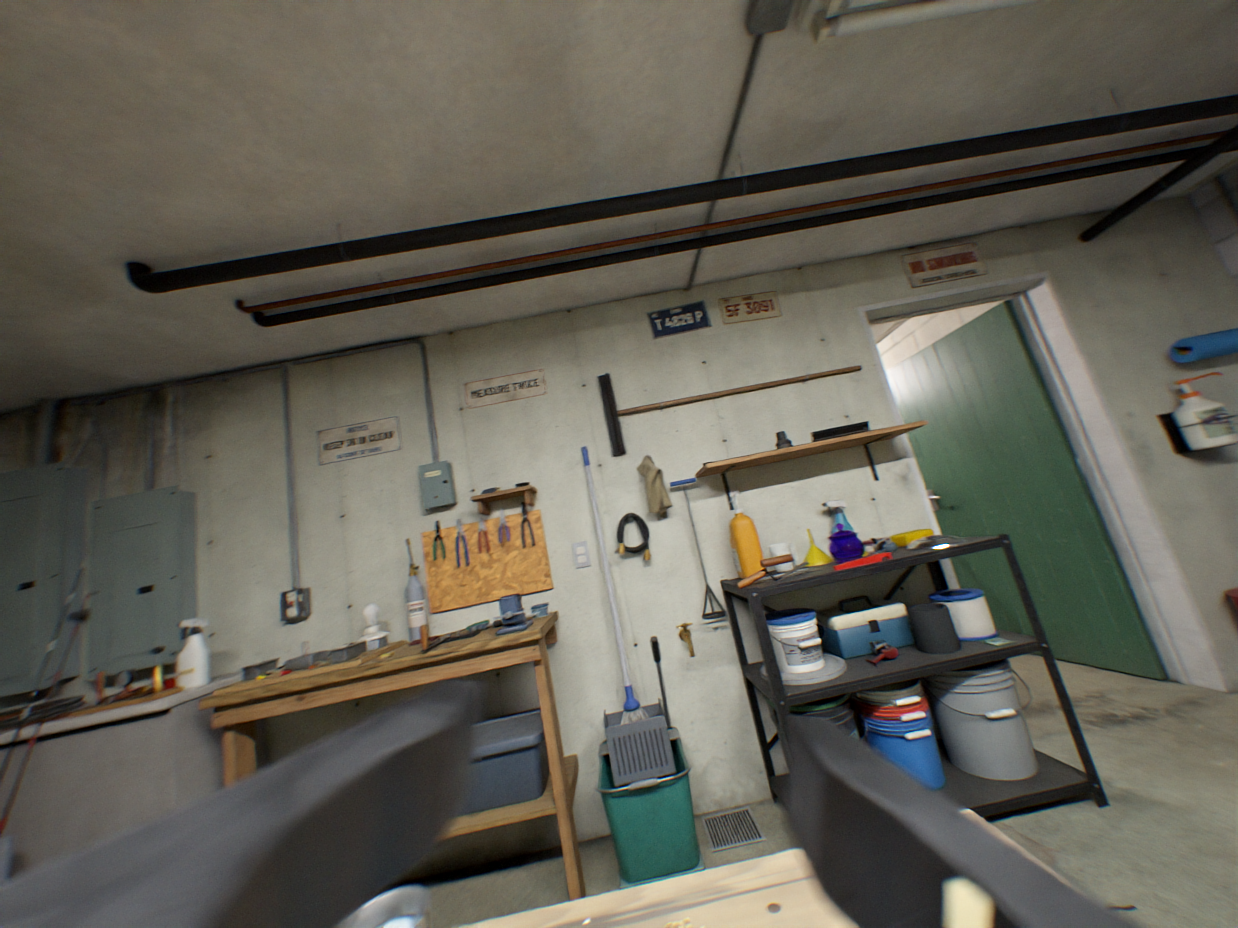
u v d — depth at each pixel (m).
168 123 1.065
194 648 1.607
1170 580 1.970
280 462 2.061
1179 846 1.208
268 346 2.009
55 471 1.958
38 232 1.266
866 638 1.694
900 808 0.076
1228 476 2.028
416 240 1.447
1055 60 1.382
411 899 0.447
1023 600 1.518
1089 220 2.295
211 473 2.052
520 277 1.797
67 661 1.846
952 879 0.065
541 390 2.123
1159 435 2.067
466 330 2.189
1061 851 1.267
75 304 1.549
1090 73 1.455
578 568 1.960
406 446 2.073
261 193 1.286
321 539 1.990
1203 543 1.969
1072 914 0.058
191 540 1.967
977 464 2.740
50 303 1.523
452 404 2.113
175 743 1.466
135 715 1.450
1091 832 1.310
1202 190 2.270
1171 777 1.458
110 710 1.456
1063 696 1.458
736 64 1.198
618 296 2.181
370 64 1.030
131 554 1.883
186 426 2.098
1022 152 1.756
